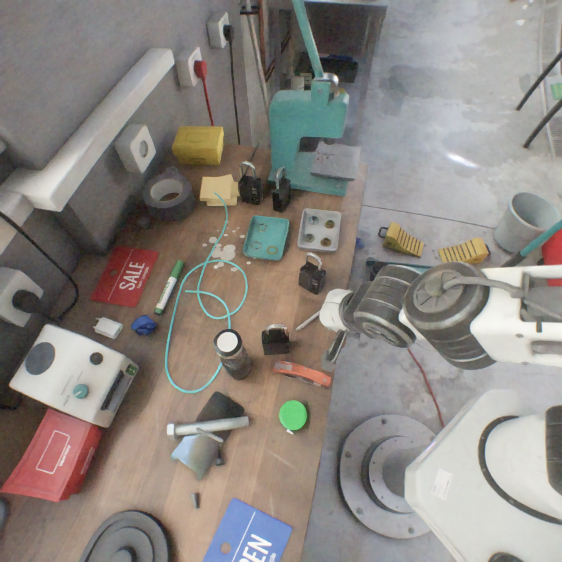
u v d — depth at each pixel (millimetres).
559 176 2221
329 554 1247
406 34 3260
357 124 2185
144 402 627
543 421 530
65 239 732
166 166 939
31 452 529
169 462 576
